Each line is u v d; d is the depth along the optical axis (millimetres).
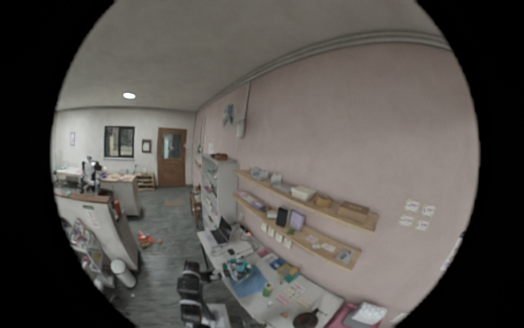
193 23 548
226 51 1002
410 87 358
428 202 280
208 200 2187
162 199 3015
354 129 681
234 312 728
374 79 538
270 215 997
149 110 3140
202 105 3313
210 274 601
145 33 439
